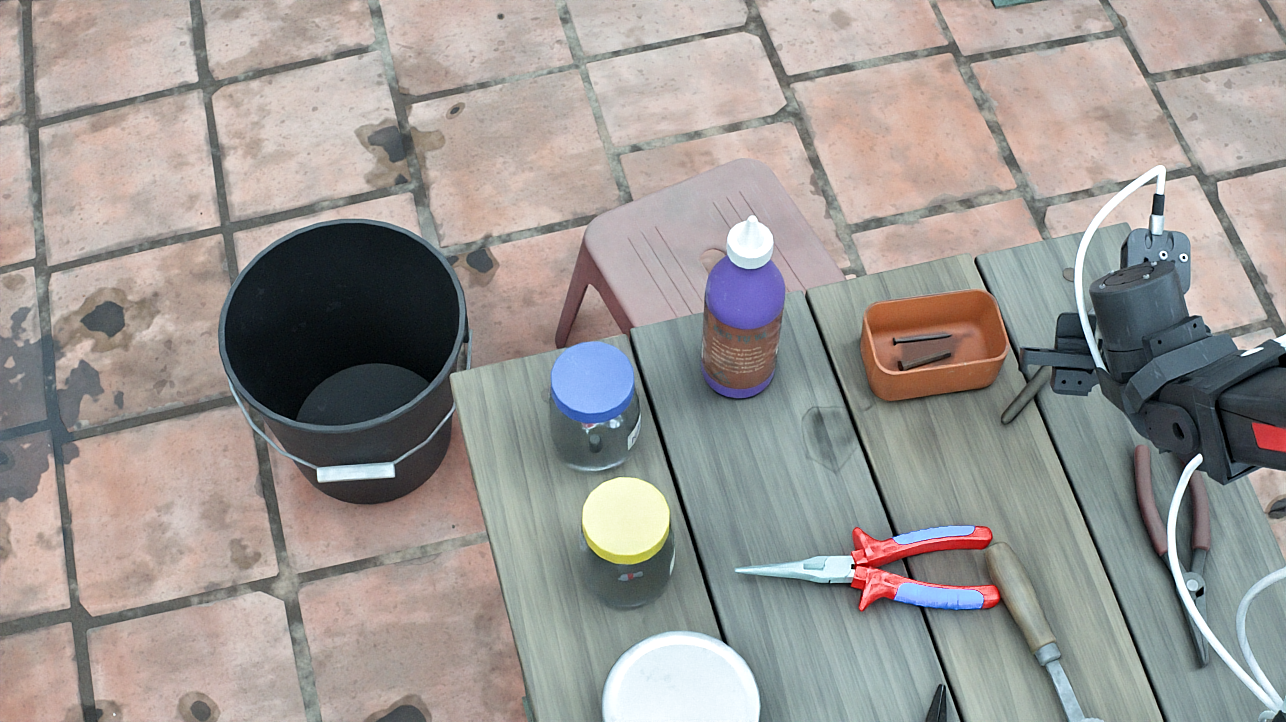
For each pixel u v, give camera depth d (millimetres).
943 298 1348
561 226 2350
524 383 1364
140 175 2403
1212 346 1078
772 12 2547
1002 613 1259
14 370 2237
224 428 2189
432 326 2113
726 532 1296
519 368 1371
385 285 2106
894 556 1269
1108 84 2476
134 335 2263
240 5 2569
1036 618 1231
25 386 2225
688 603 1266
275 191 2383
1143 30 2535
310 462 2018
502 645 2036
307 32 2536
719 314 1261
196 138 2435
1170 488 1310
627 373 1261
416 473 2093
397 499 2137
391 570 2087
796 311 1396
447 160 2407
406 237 2018
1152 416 1074
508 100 2462
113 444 2178
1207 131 2433
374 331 2181
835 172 2392
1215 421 1009
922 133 2427
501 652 2031
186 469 2159
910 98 2461
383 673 2017
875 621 1257
